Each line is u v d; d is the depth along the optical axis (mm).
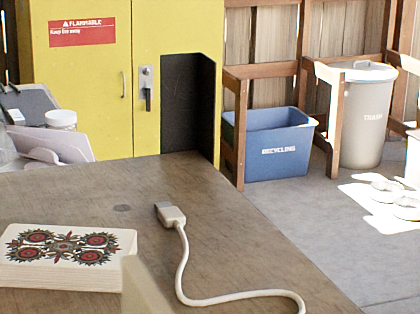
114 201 633
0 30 4007
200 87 721
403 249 3596
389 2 4569
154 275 528
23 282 508
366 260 3493
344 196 4116
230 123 4207
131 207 623
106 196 641
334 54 4753
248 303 499
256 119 4446
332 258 3503
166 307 89
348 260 3490
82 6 3554
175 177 680
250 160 4182
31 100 2515
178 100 721
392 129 4697
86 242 534
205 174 688
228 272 534
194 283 520
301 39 4444
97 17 3596
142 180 673
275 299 504
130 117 3821
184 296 498
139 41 3706
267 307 495
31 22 3498
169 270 534
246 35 4504
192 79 719
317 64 4319
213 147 709
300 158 4287
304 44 4446
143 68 3755
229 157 4180
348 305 499
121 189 654
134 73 3752
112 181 669
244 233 587
